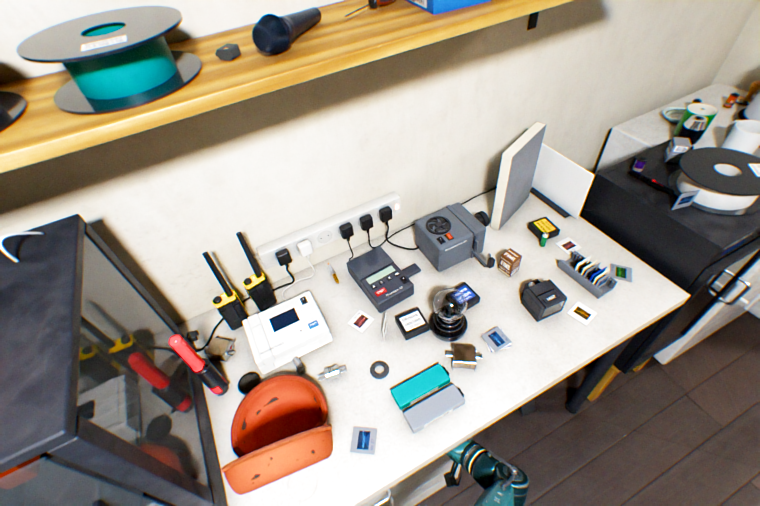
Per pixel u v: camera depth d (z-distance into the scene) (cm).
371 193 107.1
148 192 78.4
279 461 61.2
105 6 58.1
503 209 110.6
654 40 121.9
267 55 56.7
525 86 108.5
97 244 67.0
